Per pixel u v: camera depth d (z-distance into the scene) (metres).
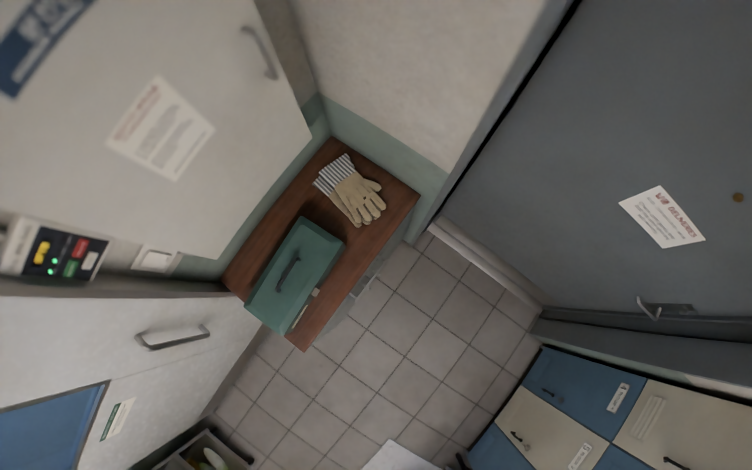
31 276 0.255
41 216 0.204
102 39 0.169
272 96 0.470
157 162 0.340
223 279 0.911
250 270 0.916
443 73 0.412
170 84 0.282
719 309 0.548
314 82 0.702
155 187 0.362
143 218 0.372
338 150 0.980
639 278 0.787
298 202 0.951
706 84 0.250
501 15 0.261
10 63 0.101
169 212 0.420
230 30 0.301
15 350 0.242
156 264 0.575
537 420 1.256
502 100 0.380
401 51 0.421
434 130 0.578
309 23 0.476
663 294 0.739
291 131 0.598
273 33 0.474
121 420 0.645
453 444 1.647
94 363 0.452
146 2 0.182
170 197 0.403
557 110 0.538
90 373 0.448
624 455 0.687
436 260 1.829
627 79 0.361
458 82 0.410
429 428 1.666
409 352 1.743
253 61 0.376
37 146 0.166
